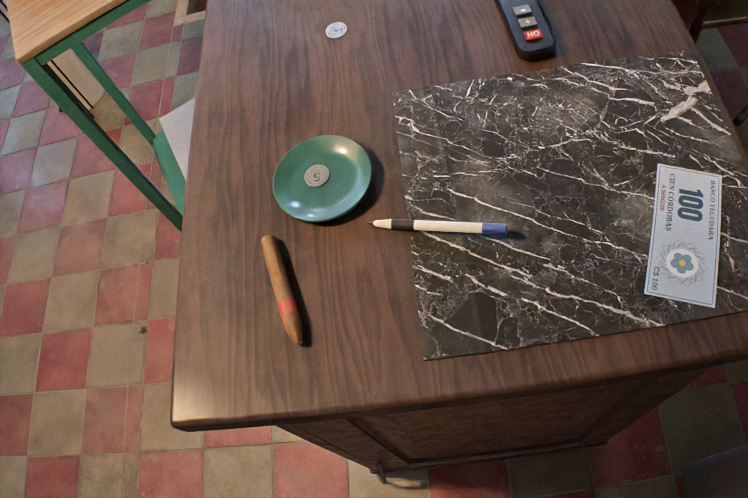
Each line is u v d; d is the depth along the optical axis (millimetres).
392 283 569
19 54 989
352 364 540
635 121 599
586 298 526
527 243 561
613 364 497
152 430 1584
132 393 1645
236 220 634
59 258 1913
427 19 719
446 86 663
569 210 568
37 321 1816
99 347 1732
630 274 528
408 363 531
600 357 502
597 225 556
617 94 618
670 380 699
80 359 1725
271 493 1455
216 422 539
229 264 611
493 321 533
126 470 1543
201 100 726
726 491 1019
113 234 1913
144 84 2214
